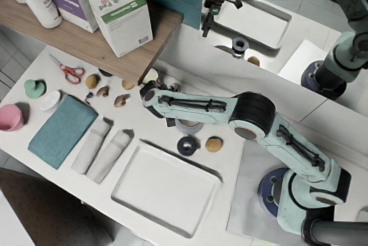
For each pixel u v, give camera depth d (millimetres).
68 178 830
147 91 562
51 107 893
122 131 889
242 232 770
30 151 848
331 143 822
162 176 834
